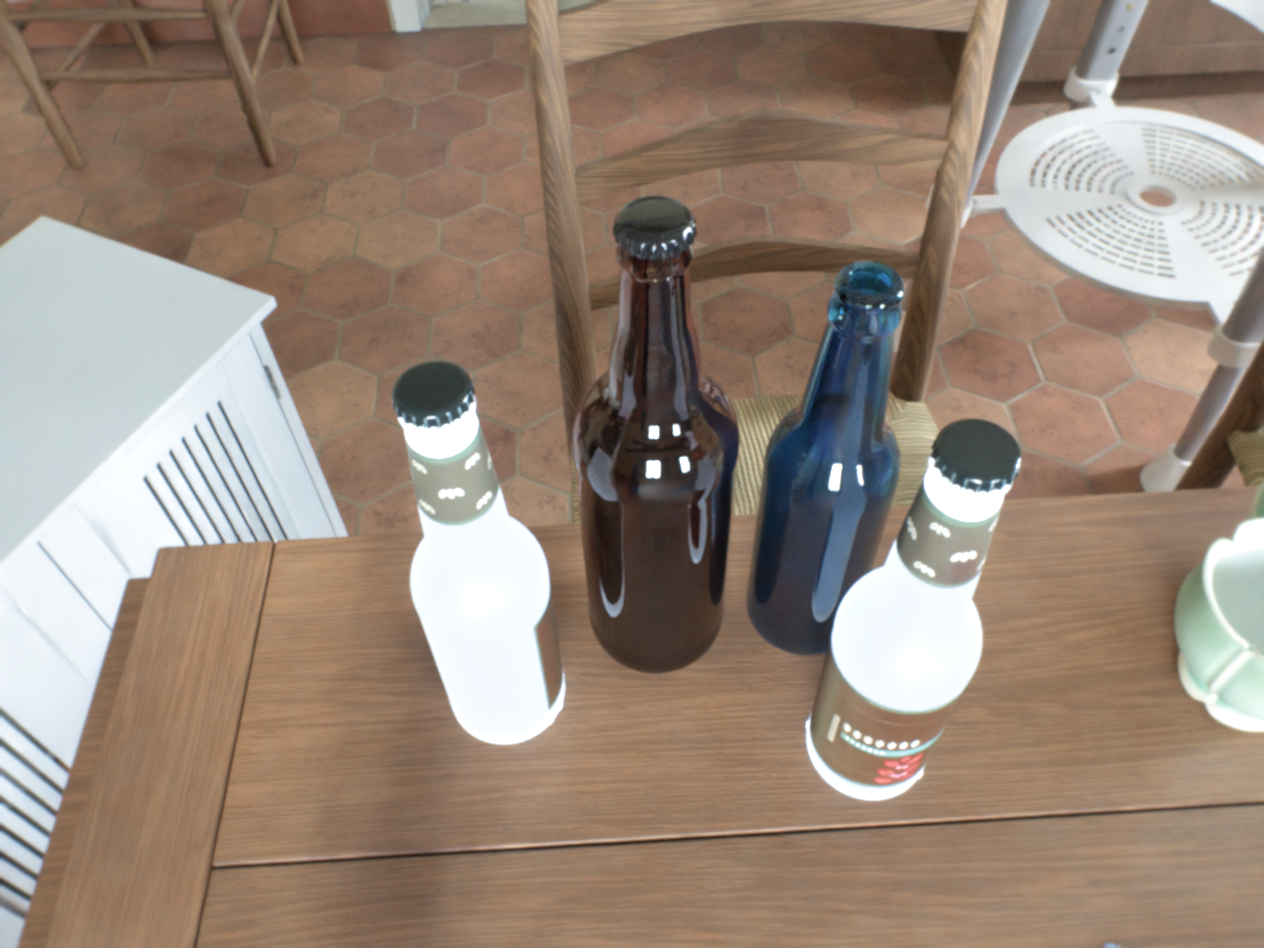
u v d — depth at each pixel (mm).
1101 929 460
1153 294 1428
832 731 463
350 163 2123
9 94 2310
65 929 467
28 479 838
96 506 877
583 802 500
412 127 2201
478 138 2171
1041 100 2209
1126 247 1499
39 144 2185
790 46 2381
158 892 476
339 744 521
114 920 469
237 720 531
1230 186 1585
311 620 566
